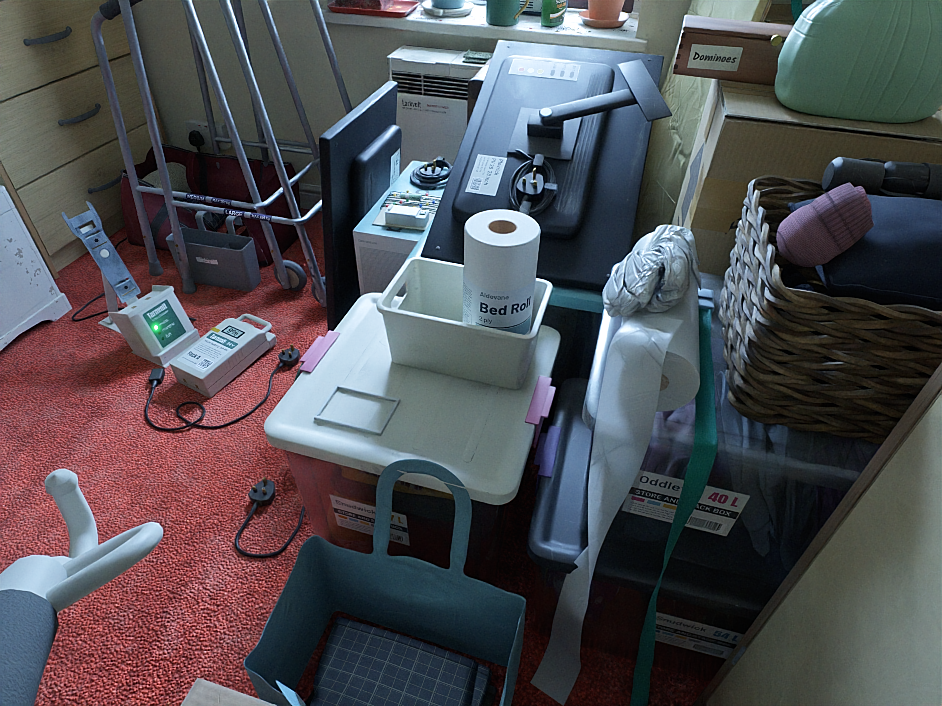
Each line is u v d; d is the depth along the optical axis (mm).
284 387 1513
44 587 297
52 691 971
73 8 1736
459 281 1047
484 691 949
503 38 1661
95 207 1940
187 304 1768
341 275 1423
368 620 1069
